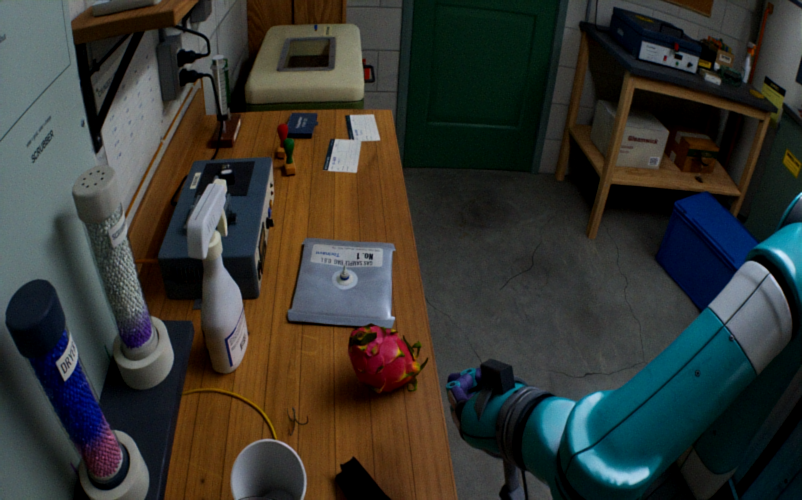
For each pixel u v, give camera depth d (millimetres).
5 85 285
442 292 2170
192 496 554
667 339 2035
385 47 2438
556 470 323
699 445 411
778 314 264
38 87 338
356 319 775
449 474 608
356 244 900
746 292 283
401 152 2778
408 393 693
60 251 400
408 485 595
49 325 279
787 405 441
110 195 386
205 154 1110
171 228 785
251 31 1868
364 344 630
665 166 2511
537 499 1513
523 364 1914
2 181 295
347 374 710
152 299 780
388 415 666
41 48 334
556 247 2444
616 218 2678
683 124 2792
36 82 334
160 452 443
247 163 930
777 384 335
